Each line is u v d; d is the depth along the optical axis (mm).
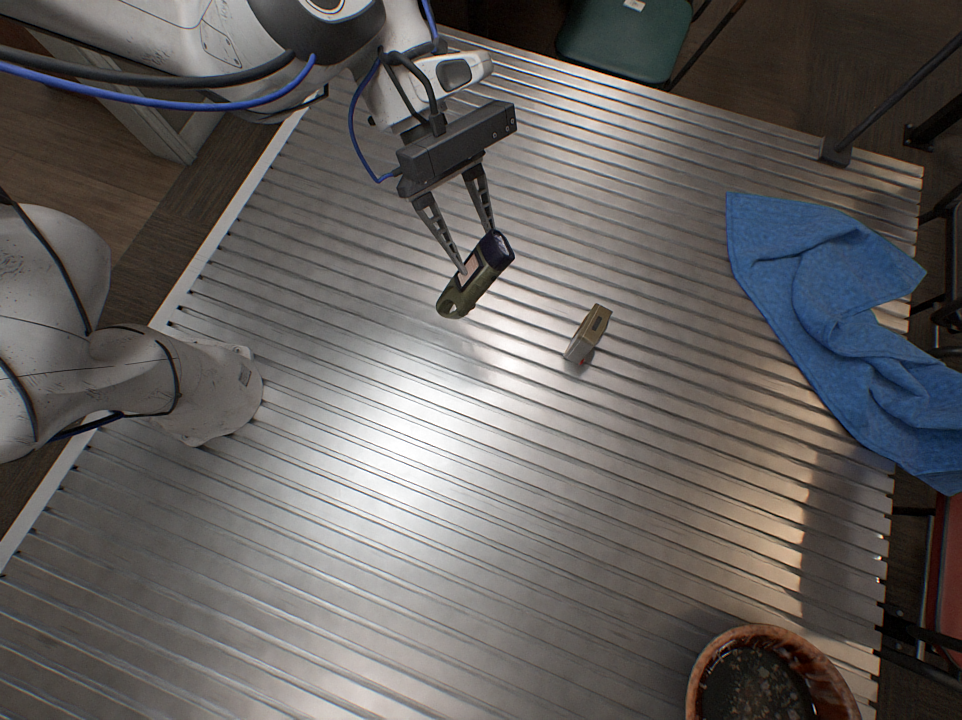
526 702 596
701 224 832
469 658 611
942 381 697
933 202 1695
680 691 603
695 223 833
